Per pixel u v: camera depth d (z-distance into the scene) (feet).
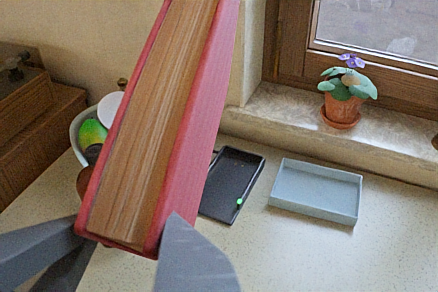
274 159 2.469
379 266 1.793
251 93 2.648
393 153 2.171
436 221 2.007
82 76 3.056
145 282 1.749
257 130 2.615
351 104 2.171
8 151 2.408
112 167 0.404
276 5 2.381
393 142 2.225
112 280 1.752
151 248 0.361
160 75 0.456
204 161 0.849
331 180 2.286
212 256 0.289
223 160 2.428
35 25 2.890
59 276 0.364
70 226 0.370
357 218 1.948
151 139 0.423
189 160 0.513
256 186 2.273
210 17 0.494
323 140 2.345
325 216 2.030
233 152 2.445
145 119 0.432
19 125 2.525
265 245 1.925
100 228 0.378
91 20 2.591
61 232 0.350
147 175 0.406
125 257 1.863
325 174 2.309
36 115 2.667
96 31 2.643
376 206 2.120
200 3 0.506
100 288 1.713
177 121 0.430
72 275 0.375
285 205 2.093
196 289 0.229
